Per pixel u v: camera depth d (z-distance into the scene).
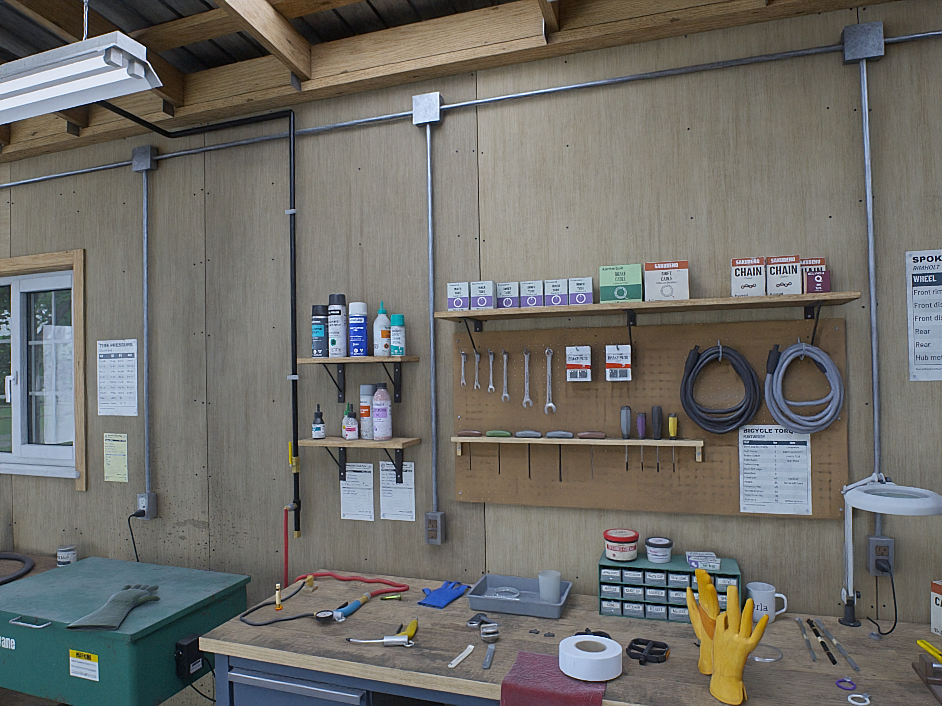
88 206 2.782
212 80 2.464
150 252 2.659
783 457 1.834
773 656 1.568
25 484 2.902
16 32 2.285
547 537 2.088
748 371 1.828
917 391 1.745
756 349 1.861
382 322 2.211
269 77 2.374
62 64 1.598
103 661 1.802
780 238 1.865
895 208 1.766
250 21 1.978
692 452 1.918
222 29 2.225
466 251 2.191
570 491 2.040
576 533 2.057
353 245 2.337
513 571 2.125
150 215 2.661
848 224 1.805
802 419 1.782
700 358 1.873
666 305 1.779
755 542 1.880
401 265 2.272
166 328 2.626
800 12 1.827
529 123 2.120
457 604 1.982
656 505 1.951
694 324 1.920
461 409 2.165
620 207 2.020
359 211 2.330
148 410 2.629
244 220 2.500
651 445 1.902
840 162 1.813
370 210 2.315
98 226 2.760
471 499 2.150
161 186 2.643
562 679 1.483
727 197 1.914
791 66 1.857
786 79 1.861
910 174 1.754
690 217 1.949
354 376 2.331
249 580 2.260
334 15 2.212
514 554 2.125
